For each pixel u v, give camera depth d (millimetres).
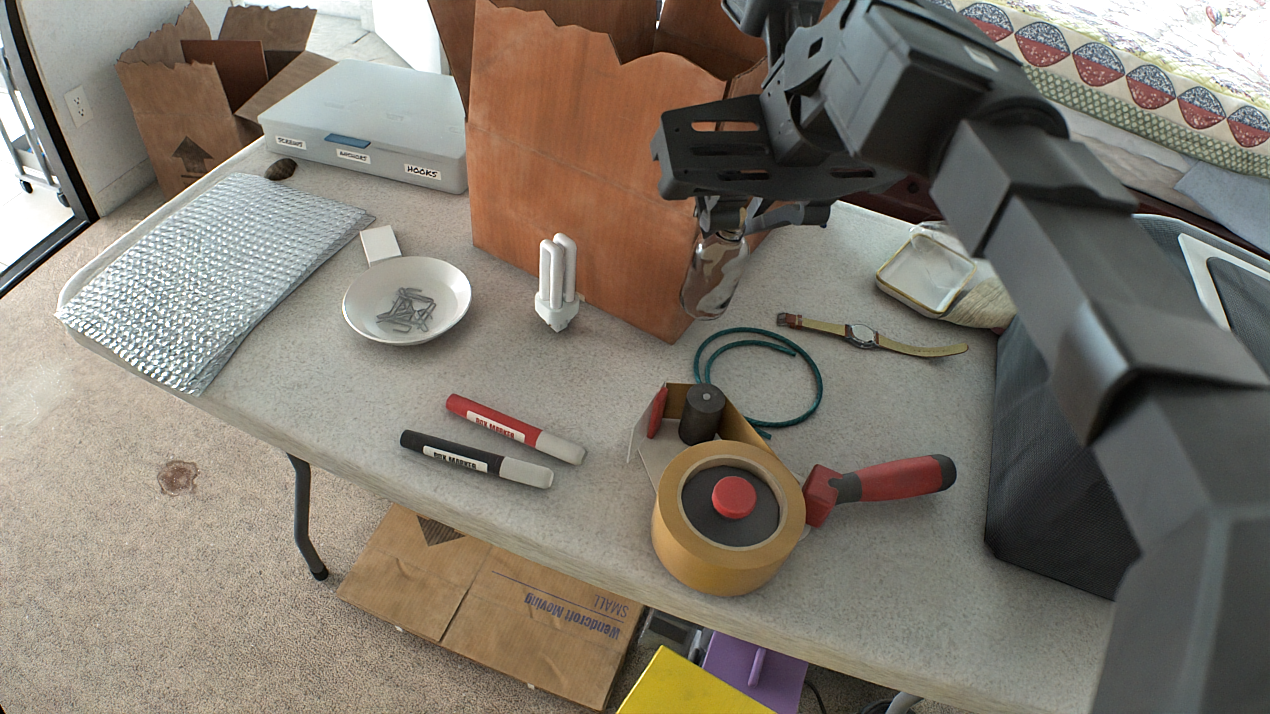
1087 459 420
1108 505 434
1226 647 75
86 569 1079
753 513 486
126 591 1070
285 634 1082
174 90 1562
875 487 519
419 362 600
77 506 1162
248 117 1646
